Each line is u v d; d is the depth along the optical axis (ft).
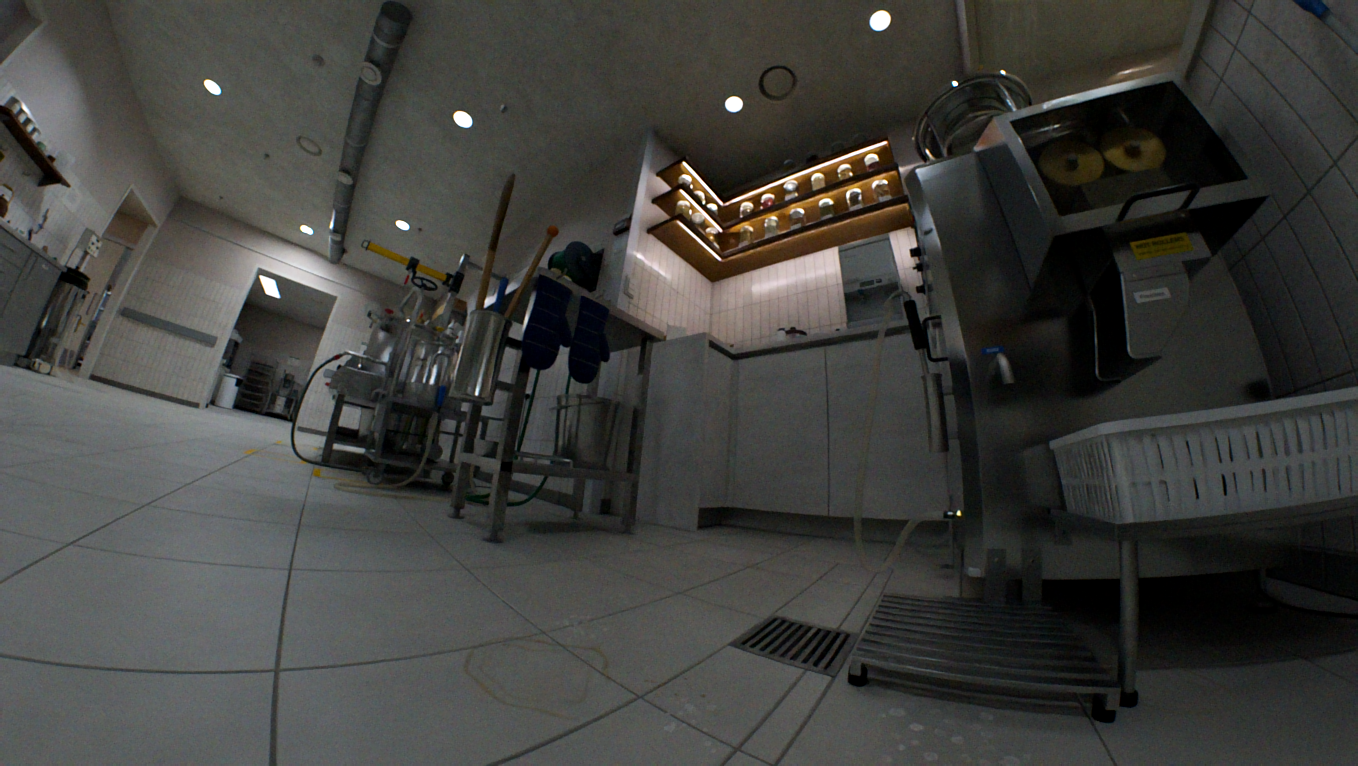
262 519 1.620
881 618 1.338
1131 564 0.667
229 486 1.987
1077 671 0.640
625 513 3.925
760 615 1.706
